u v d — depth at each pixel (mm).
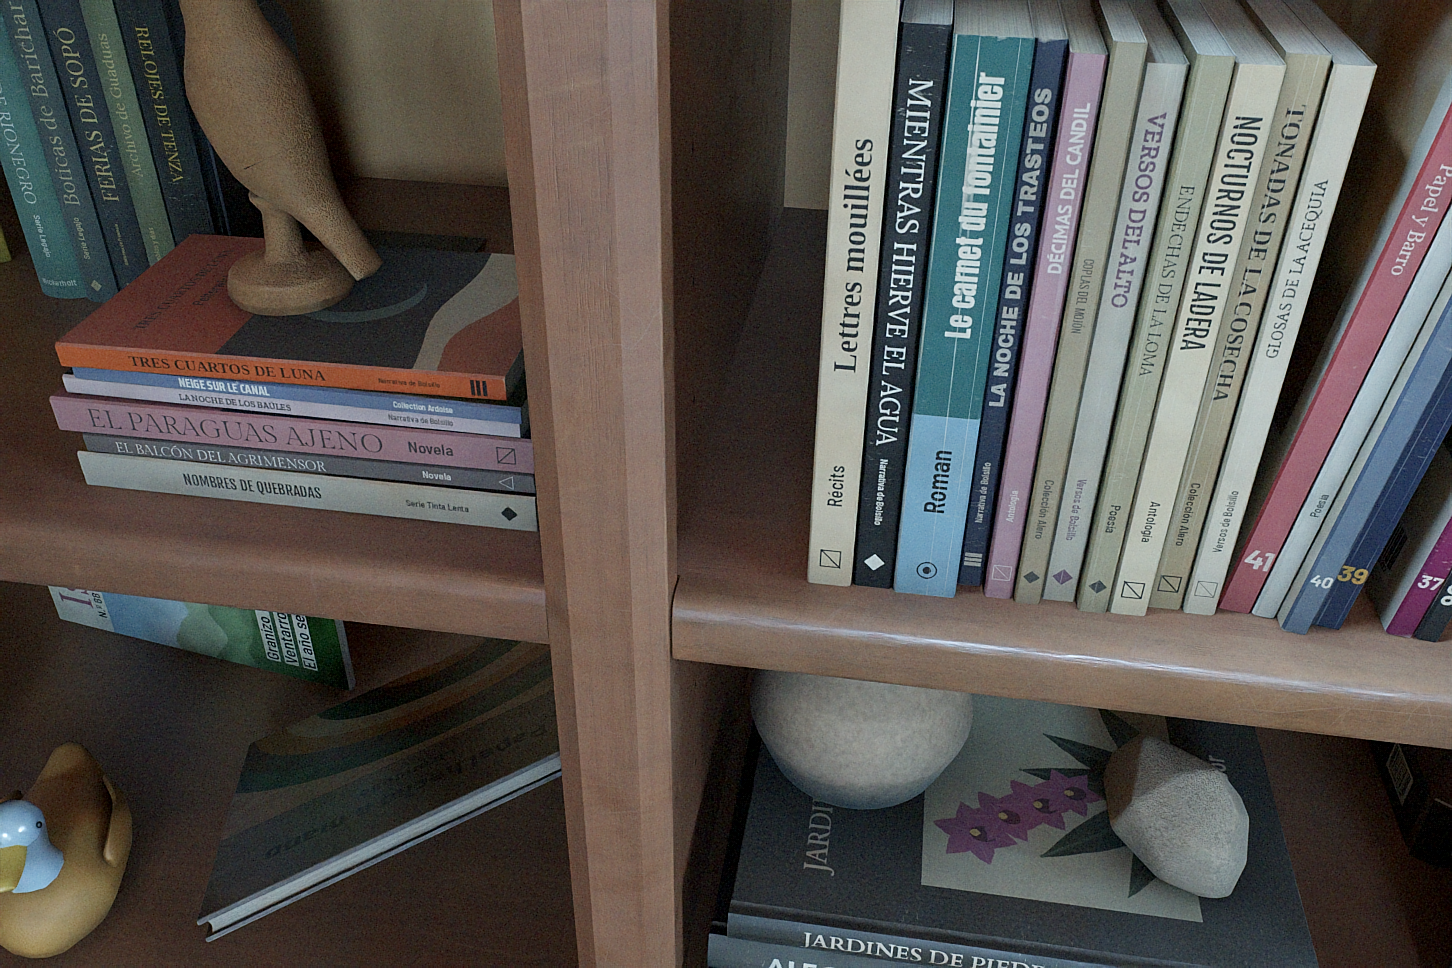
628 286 366
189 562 467
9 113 584
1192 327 377
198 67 435
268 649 875
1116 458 405
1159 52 350
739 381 575
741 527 480
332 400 456
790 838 607
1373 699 416
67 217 610
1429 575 416
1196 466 409
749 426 542
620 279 363
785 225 731
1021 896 580
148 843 761
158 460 485
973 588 451
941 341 391
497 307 489
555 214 354
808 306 641
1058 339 391
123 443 483
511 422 448
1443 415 384
